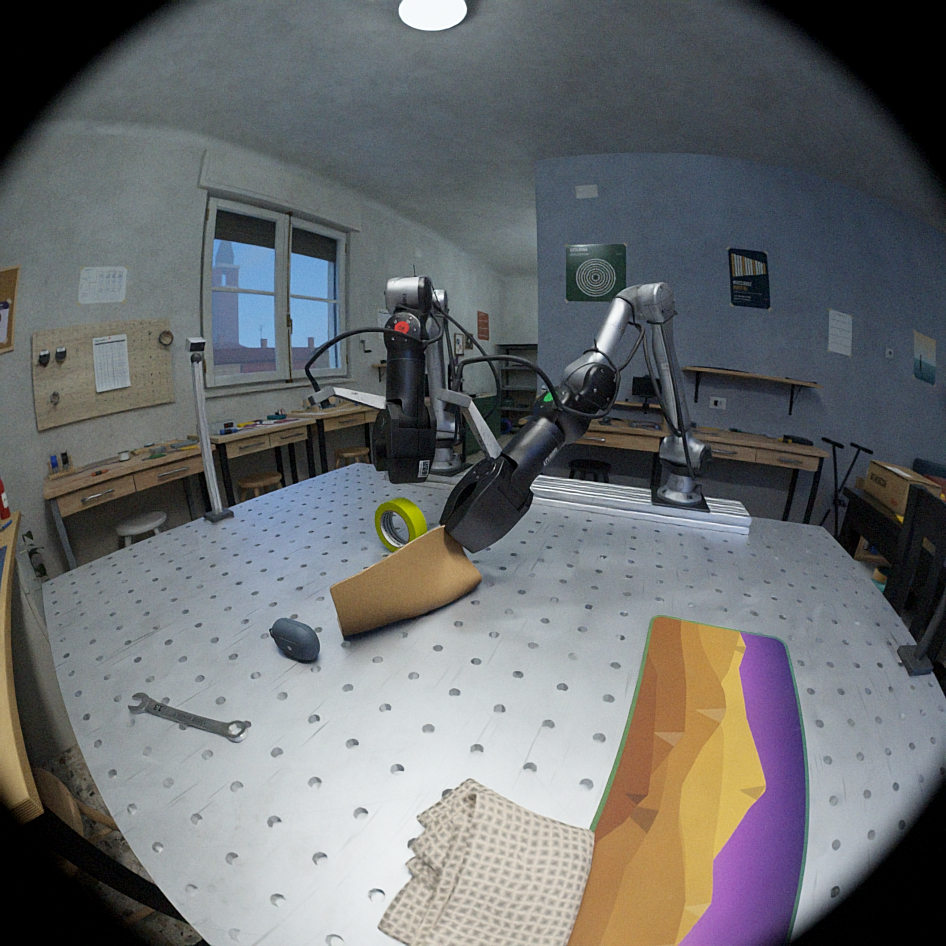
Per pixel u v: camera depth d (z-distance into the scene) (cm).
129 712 23.2
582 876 13.2
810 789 14.3
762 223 157.1
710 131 128.5
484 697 32.8
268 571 55.0
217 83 81.7
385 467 62.9
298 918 10.1
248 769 22.0
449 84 126.7
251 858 14.0
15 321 69.7
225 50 59.1
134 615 38.5
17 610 45.9
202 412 69.3
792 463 163.6
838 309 147.5
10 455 81.8
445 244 404.9
